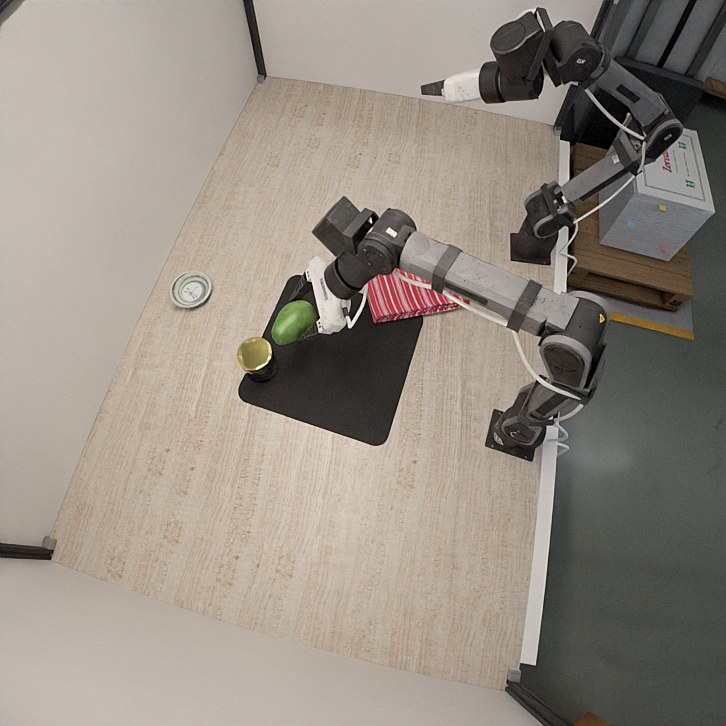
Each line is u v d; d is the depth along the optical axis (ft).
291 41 3.954
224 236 3.566
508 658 2.476
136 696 1.180
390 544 2.715
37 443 2.453
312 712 1.468
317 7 3.615
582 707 4.368
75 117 2.221
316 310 3.307
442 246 1.908
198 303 3.241
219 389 3.074
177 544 2.686
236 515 2.762
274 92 4.246
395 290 3.345
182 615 2.368
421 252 1.898
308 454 2.915
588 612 4.745
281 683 1.700
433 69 3.926
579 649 4.598
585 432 5.539
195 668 1.588
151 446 2.914
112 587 2.489
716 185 7.259
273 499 2.803
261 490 2.823
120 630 1.748
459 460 2.917
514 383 3.128
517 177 3.863
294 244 3.546
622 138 2.726
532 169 3.906
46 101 1.999
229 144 3.963
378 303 3.280
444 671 2.449
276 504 2.792
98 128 2.415
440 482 2.861
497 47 1.954
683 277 5.913
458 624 2.548
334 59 4.042
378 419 2.998
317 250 3.527
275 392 3.059
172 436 2.943
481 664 2.464
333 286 2.303
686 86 5.875
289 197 3.728
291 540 2.713
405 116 4.131
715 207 7.054
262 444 2.935
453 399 3.076
